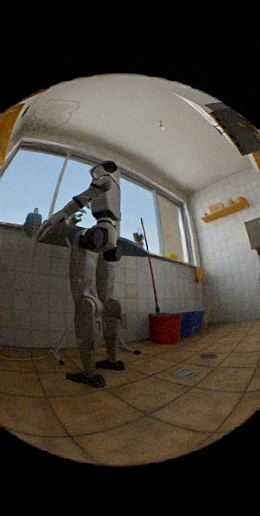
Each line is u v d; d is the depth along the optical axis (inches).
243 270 76.91
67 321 49.42
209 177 90.93
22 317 41.24
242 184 73.76
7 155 41.95
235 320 76.40
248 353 24.07
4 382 14.82
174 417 11.12
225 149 58.89
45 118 43.13
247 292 72.75
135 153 79.37
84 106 41.09
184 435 6.74
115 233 33.36
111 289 35.66
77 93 29.46
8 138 26.49
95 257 59.93
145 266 73.33
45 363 29.59
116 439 7.82
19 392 13.86
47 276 48.61
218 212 86.40
